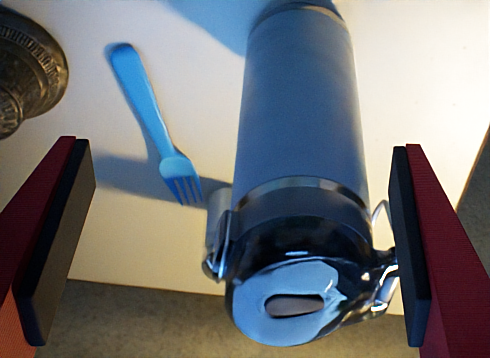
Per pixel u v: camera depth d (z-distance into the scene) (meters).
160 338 0.744
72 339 0.723
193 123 0.636
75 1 0.567
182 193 0.680
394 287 0.415
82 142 0.122
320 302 0.392
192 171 0.654
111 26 0.581
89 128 0.634
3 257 0.099
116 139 0.642
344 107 0.480
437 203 0.114
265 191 0.407
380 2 0.580
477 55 0.611
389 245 0.729
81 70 0.602
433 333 0.099
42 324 0.101
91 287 0.774
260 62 0.517
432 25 0.593
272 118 0.457
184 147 0.650
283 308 0.389
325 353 0.771
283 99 0.469
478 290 0.099
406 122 0.646
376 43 0.600
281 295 0.384
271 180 0.412
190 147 0.651
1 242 0.101
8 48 0.555
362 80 0.620
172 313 0.770
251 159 0.437
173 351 0.736
